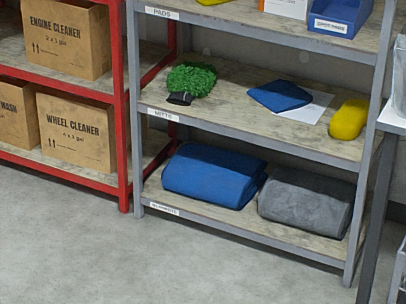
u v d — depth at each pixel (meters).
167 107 2.925
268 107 2.921
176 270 3.019
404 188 3.178
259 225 3.057
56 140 3.344
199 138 3.523
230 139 3.448
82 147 3.300
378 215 2.456
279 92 3.007
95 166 3.324
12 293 2.901
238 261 3.066
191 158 3.216
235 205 3.085
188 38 3.243
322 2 2.626
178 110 2.909
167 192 3.219
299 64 3.109
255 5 2.706
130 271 3.009
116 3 2.778
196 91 2.946
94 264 3.038
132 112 2.995
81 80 3.081
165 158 3.629
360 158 2.674
